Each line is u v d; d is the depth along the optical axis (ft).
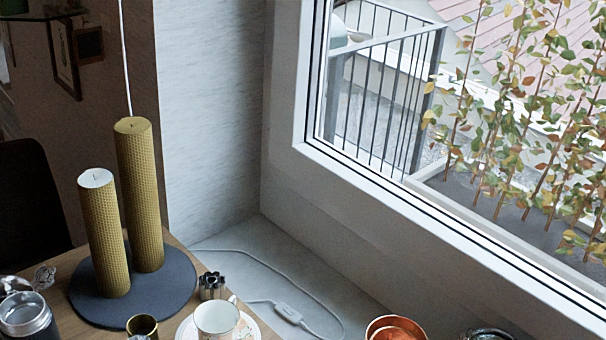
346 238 3.643
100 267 2.800
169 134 3.396
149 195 2.867
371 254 3.503
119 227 2.762
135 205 2.860
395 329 2.994
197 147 3.609
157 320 2.831
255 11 3.443
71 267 3.139
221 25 3.307
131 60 3.347
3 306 2.351
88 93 4.137
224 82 3.527
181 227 3.826
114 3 3.284
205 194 3.853
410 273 3.286
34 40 4.862
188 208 3.795
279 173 3.980
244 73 3.613
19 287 2.850
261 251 3.967
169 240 3.431
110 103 3.843
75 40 3.426
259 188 4.239
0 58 6.787
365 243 3.513
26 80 5.529
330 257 3.848
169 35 3.079
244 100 3.722
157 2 2.929
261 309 3.480
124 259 2.875
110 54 3.572
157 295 2.982
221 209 4.039
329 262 3.876
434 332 3.291
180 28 3.110
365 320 3.459
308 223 3.913
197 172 3.707
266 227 4.210
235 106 3.688
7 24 5.438
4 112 8.431
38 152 4.652
